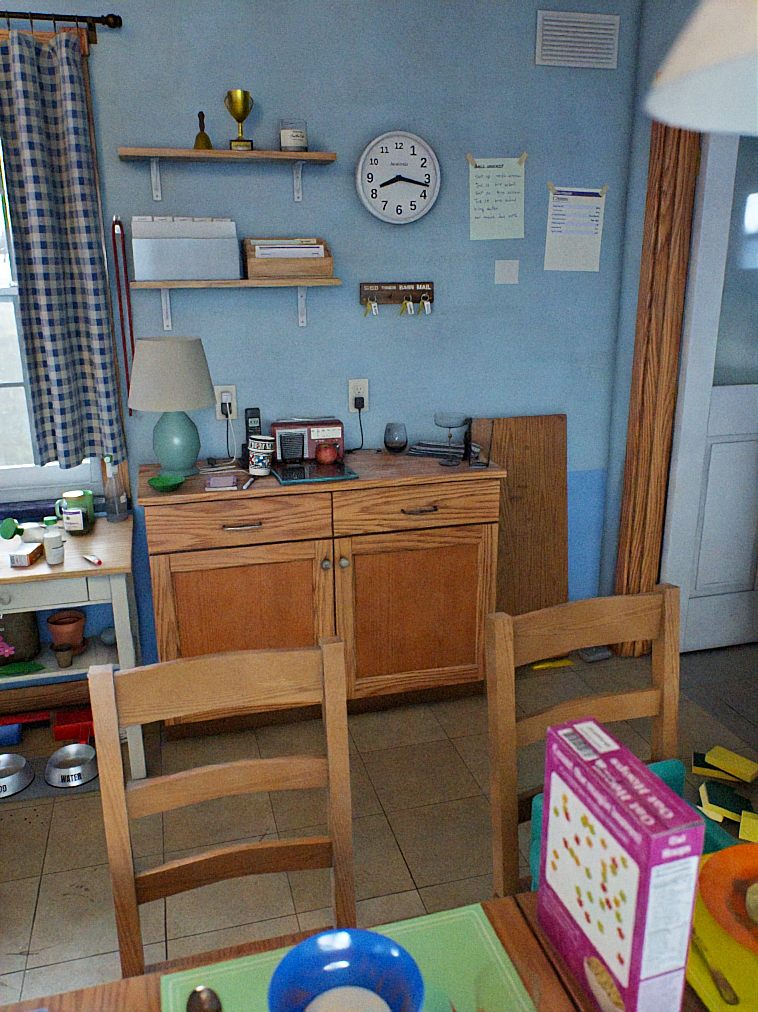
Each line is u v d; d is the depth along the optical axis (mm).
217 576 2500
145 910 1996
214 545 2461
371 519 2570
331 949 880
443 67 2656
